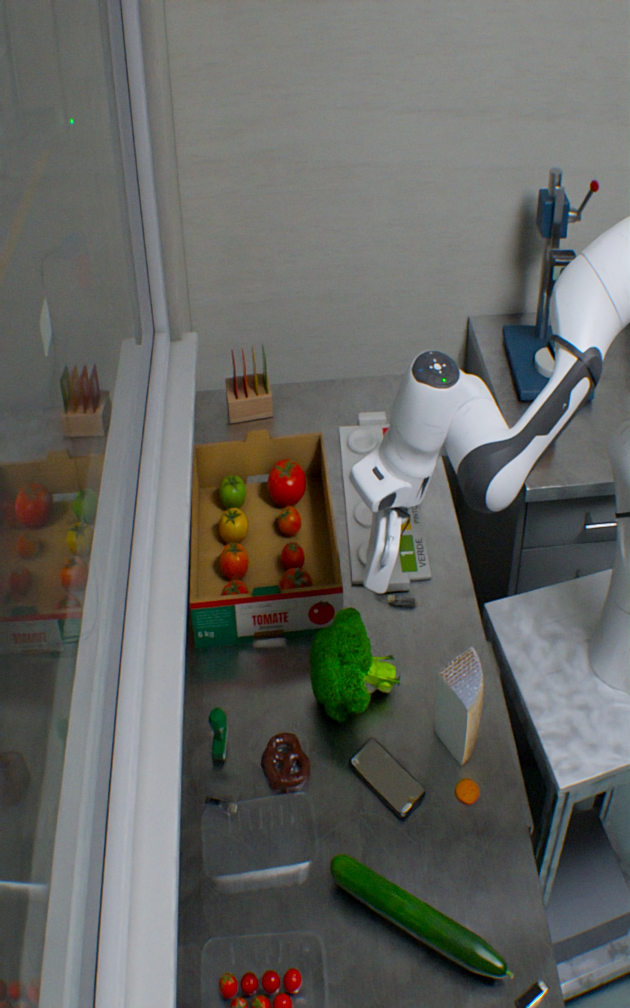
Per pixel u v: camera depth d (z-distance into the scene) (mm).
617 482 1523
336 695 1536
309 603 1690
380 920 1343
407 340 2479
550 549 2117
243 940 1332
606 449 2047
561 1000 1232
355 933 1331
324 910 1360
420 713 1600
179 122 2126
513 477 1239
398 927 1333
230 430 2171
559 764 1542
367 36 2044
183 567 1600
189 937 1337
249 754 1560
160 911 1169
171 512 1698
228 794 1508
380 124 2160
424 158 2211
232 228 2280
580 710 1615
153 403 1841
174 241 2040
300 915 1356
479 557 2484
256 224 2279
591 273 1217
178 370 2011
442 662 1675
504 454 1227
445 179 2243
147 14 1704
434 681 1646
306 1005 1258
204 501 1997
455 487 2751
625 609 1569
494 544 2300
